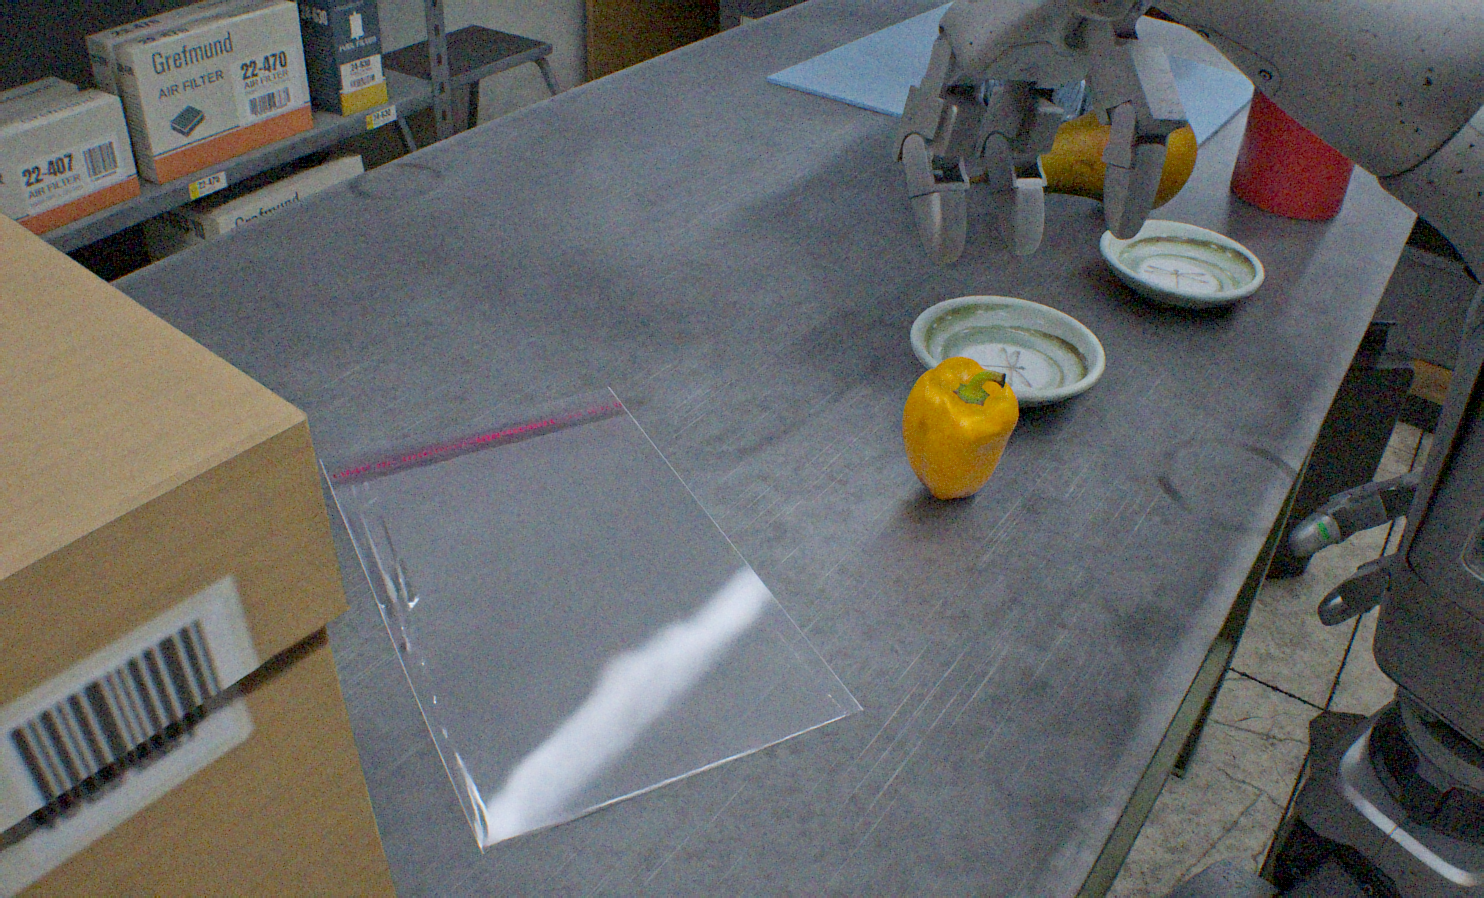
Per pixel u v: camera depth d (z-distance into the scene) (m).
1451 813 0.548
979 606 0.474
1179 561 0.501
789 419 0.572
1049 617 0.471
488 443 0.546
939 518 0.518
